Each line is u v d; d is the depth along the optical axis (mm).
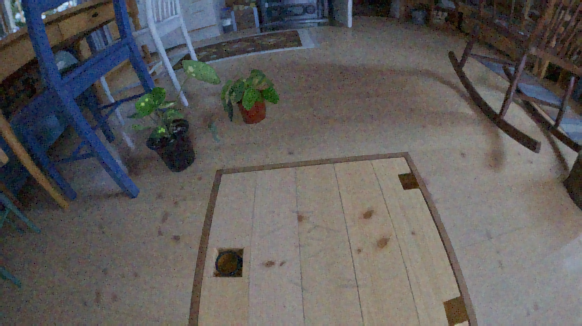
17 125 341
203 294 430
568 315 244
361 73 1143
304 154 718
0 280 303
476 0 2157
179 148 646
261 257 493
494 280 383
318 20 2409
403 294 408
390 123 809
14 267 376
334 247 500
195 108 1010
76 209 609
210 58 1620
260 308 412
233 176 674
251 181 655
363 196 592
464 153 679
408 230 511
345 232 524
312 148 735
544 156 640
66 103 356
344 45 1547
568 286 295
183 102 1020
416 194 582
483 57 924
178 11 949
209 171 696
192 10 2027
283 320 393
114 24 1848
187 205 606
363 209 564
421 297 396
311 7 2329
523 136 599
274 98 767
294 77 1143
